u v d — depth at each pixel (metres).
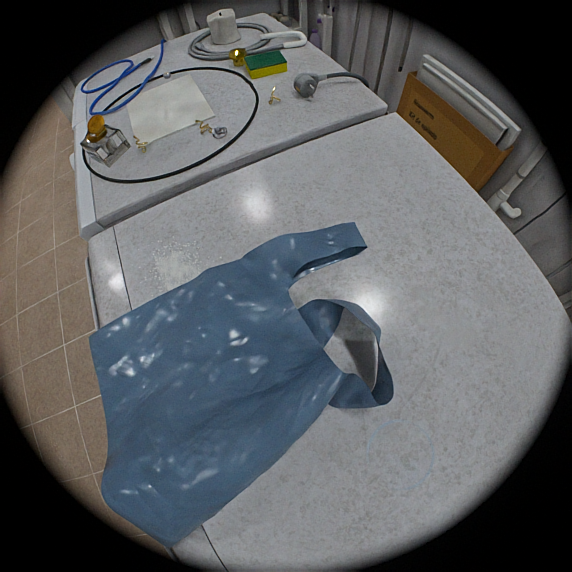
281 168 0.407
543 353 0.275
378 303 0.317
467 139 1.022
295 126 0.440
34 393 1.122
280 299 0.314
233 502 0.251
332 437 0.268
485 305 0.304
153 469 0.222
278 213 0.376
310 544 0.230
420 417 0.267
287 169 0.405
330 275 0.335
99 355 0.318
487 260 0.325
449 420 0.263
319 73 0.500
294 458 0.263
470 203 0.359
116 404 0.291
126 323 0.327
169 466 0.221
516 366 0.274
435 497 0.235
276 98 0.457
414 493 0.240
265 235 0.365
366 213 0.365
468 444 0.251
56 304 1.294
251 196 0.391
